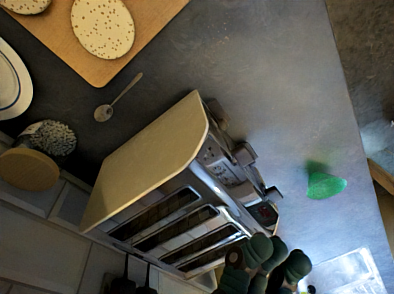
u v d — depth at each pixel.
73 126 0.425
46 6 0.284
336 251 0.892
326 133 0.504
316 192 0.636
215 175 0.289
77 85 0.378
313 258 0.909
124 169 0.362
